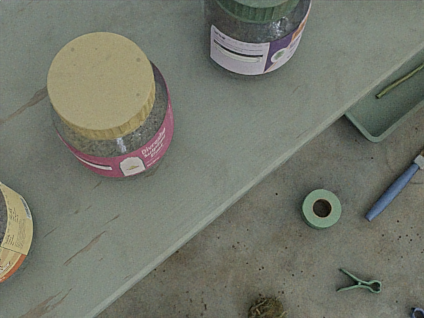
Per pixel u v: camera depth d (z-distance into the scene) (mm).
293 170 929
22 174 419
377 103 957
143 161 382
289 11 367
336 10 458
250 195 917
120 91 330
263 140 429
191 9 455
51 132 428
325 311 874
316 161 934
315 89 440
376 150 940
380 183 926
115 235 409
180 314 869
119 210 414
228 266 888
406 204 918
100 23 451
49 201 414
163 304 872
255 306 856
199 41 449
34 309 395
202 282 881
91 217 412
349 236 904
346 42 451
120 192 417
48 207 413
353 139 944
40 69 440
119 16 453
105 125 325
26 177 419
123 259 405
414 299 881
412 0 461
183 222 412
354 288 883
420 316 875
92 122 325
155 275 883
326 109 436
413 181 928
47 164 421
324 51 448
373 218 897
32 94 435
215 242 897
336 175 928
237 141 429
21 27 449
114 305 870
